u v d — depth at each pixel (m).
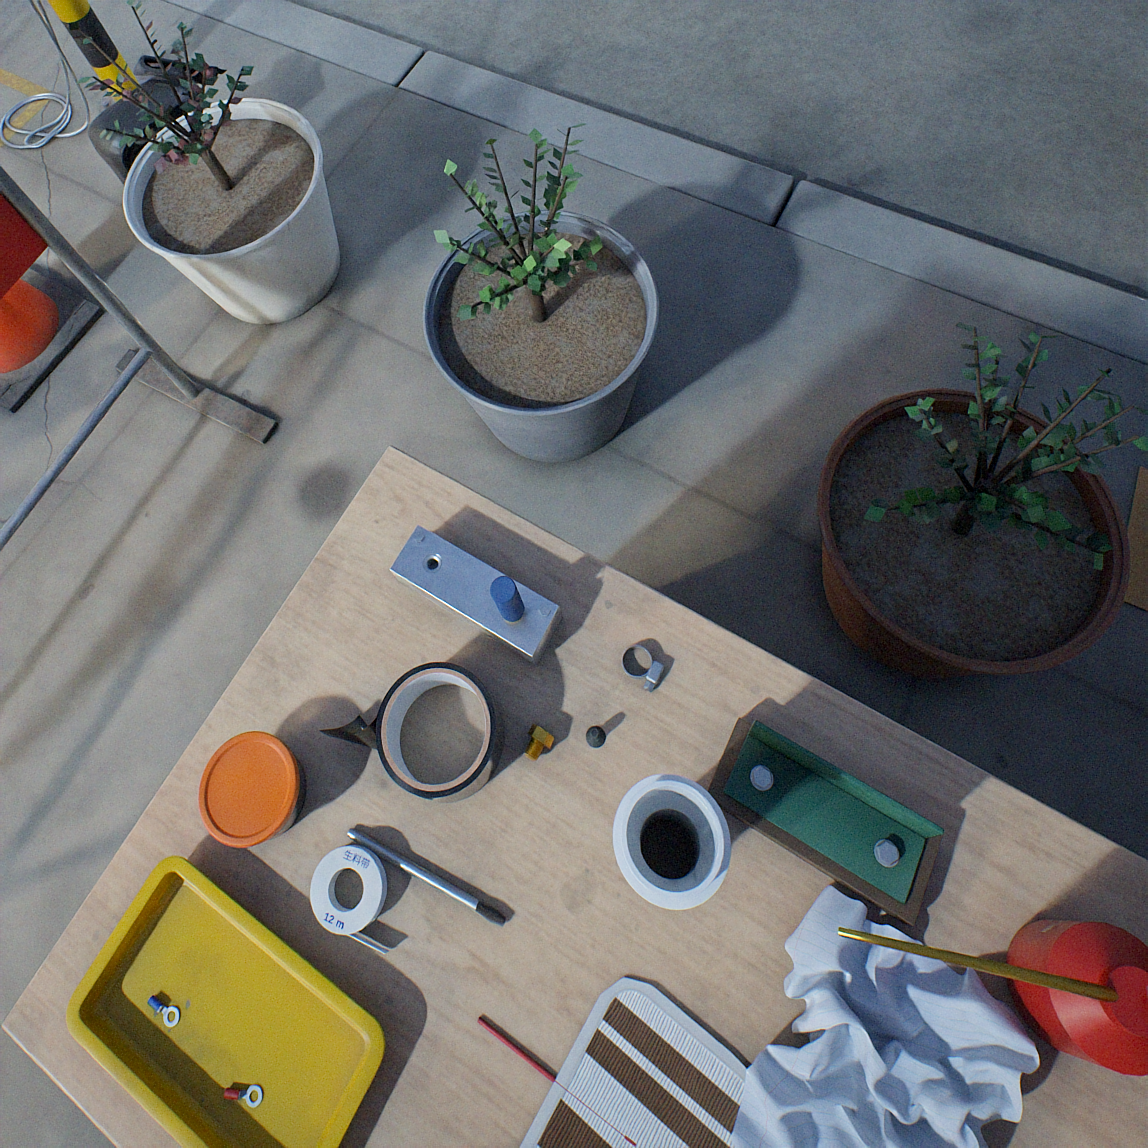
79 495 1.899
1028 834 0.680
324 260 1.999
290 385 1.973
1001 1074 0.581
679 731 0.745
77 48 2.658
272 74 2.495
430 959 0.686
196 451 1.918
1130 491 1.638
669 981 0.661
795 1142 0.596
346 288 2.089
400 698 0.751
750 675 0.760
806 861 0.683
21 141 2.482
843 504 1.394
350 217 2.197
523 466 1.809
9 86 2.607
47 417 2.009
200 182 1.913
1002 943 0.649
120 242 2.248
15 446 1.981
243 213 1.853
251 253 1.785
